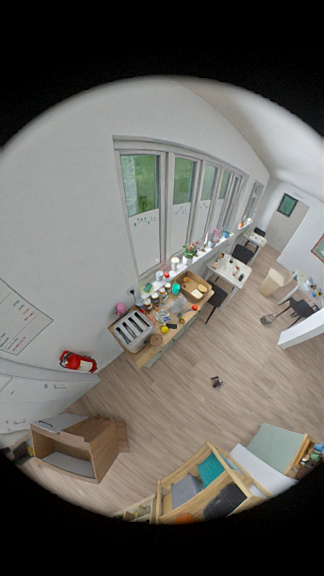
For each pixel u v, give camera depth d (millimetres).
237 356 1702
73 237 435
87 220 435
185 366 1645
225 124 337
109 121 152
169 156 495
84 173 278
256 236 2593
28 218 232
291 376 1380
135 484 542
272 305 2260
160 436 1065
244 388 1406
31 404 496
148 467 755
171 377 1555
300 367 1436
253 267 2959
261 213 2754
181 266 1447
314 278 2402
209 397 1379
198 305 1238
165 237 1083
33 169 134
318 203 1228
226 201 1413
